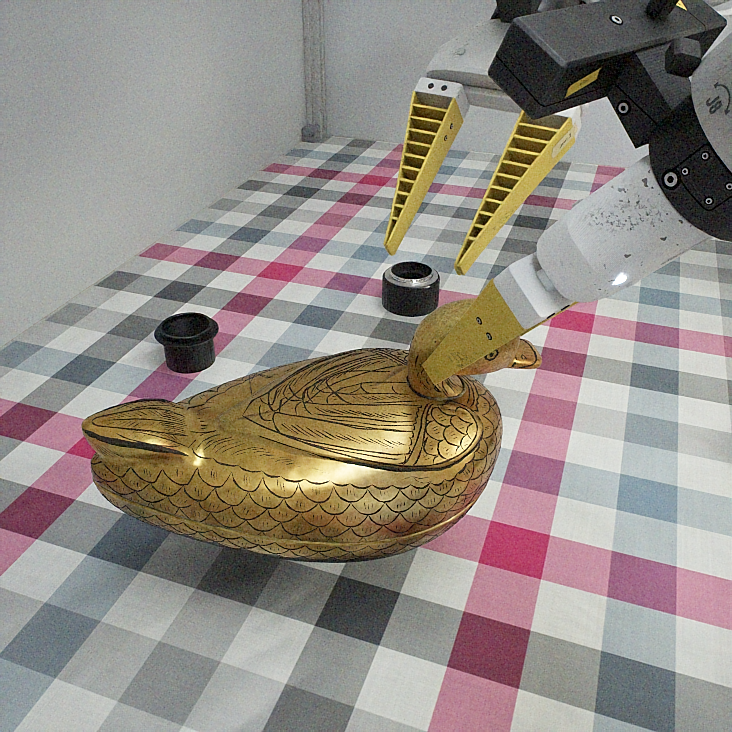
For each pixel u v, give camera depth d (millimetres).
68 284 882
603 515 591
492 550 560
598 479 626
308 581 535
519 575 540
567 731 441
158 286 920
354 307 877
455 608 515
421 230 1069
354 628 501
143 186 984
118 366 769
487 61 511
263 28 1206
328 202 1161
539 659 482
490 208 495
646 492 613
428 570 543
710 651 487
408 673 473
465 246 485
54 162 823
